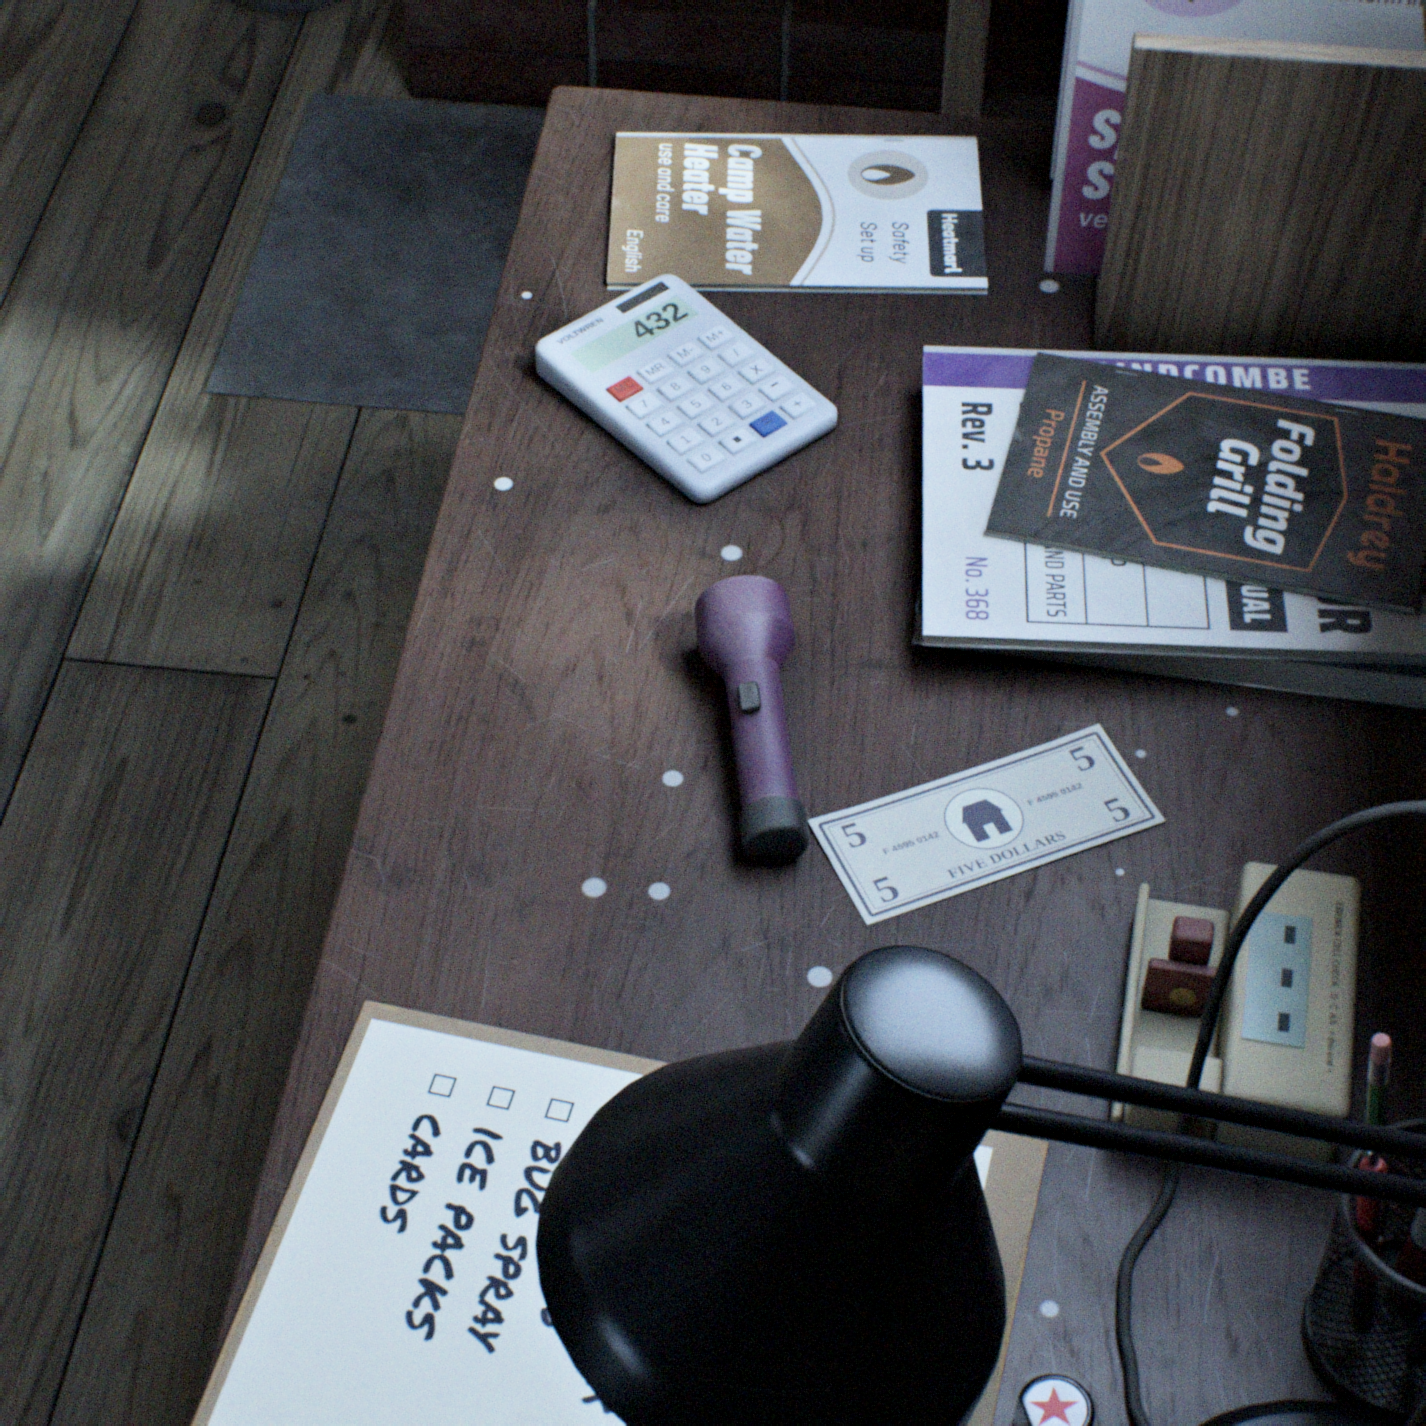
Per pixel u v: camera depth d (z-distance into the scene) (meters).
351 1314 1.160
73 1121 2.132
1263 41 1.425
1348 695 1.394
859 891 1.312
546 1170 1.206
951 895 1.310
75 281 2.795
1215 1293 1.171
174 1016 2.204
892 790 1.354
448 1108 1.228
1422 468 1.455
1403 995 1.273
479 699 1.393
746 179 1.665
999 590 1.402
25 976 2.223
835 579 1.450
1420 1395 1.136
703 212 1.644
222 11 3.106
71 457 2.624
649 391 1.521
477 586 1.446
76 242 2.836
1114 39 1.479
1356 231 1.488
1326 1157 1.196
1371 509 1.434
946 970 0.732
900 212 1.644
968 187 1.660
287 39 3.071
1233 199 1.483
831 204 1.649
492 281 2.790
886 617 1.431
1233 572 1.404
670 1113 0.765
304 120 2.966
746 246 1.623
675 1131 0.758
